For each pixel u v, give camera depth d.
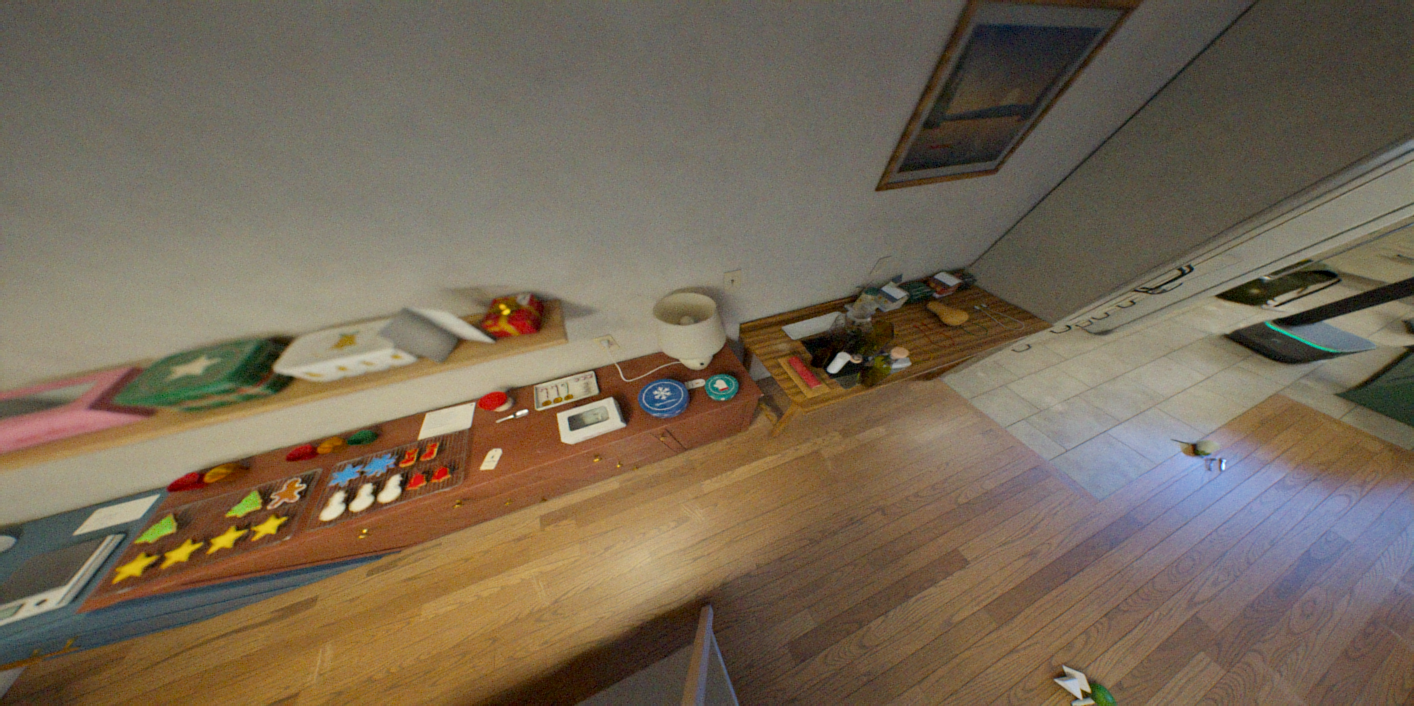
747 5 0.439
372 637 1.170
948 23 0.551
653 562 1.343
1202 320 2.566
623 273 0.810
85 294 0.465
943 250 1.352
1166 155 0.947
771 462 1.673
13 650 0.720
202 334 0.575
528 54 0.407
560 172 0.545
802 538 1.409
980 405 1.944
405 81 0.390
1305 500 1.525
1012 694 1.063
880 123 0.683
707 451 1.720
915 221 1.074
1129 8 0.634
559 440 0.952
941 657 1.129
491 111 0.443
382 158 0.447
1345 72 0.694
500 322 0.646
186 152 0.379
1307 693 1.064
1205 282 1.860
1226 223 0.907
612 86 0.466
